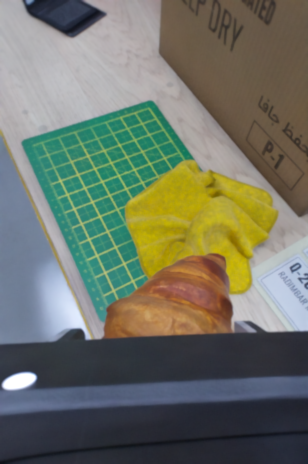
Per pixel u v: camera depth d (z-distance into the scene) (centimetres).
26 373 5.9
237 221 39.4
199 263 16.0
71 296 120.5
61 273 124.4
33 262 125.7
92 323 34.9
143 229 38.8
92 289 36.3
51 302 119.0
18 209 136.1
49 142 45.8
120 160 45.3
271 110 39.1
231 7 37.8
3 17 58.5
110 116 49.1
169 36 51.9
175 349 6.7
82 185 42.8
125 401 5.2
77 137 46.6
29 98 50.0
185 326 12.5
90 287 36.4
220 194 41.9
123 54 56.7
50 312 117.3
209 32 43.0
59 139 46.2
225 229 37.3
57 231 39.8
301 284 38.6
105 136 47.1
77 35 58.2
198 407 5.0
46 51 55.5
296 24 31.5
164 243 37.5
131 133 47.8
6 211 135.2
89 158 45.0
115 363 6.1
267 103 39.1
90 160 44.9
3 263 124.6
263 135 42.2
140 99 51.8
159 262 38.1
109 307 14.0
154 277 15.5
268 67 36.6
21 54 54.6
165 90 53.2
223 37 41.0
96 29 59.4
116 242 39.2
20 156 44.7
